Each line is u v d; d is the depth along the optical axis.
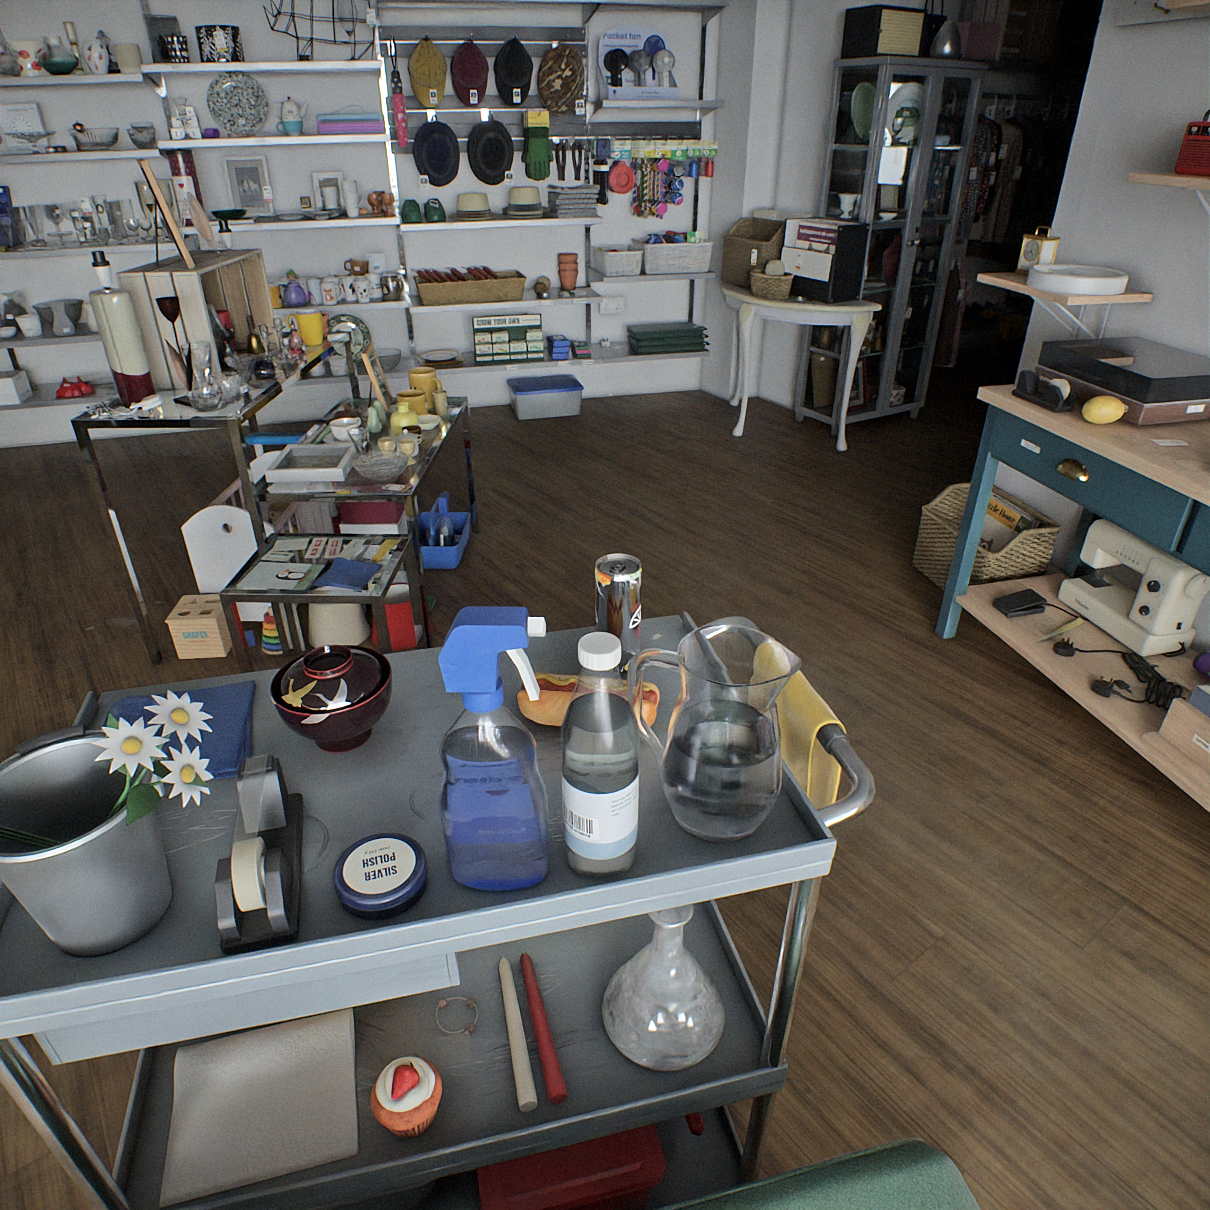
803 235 3.850
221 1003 0.673
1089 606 2.343
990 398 2.171
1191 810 1.924
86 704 0.885
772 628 2.645
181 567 3.044
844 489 3.634
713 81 4.178
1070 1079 1.380
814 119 3.953
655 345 4.470
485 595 2.844
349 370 3.006
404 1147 0.844
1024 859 1.805
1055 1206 1.211
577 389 4.482
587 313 4.625
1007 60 4.654
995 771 2.054
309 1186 0.789
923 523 2.913
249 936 0.635
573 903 0.667
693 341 4.503
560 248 4.417
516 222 3.968
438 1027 0.961
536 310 4.551
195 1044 0.928
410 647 2.562
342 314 4.263
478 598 2.827
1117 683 2.095
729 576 2.948
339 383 4.496
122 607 2.793
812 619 2.691
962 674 2.416
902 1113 1.339
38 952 0.639
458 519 3.219
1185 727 1.827
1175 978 1.541
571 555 3.100
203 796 0.792
